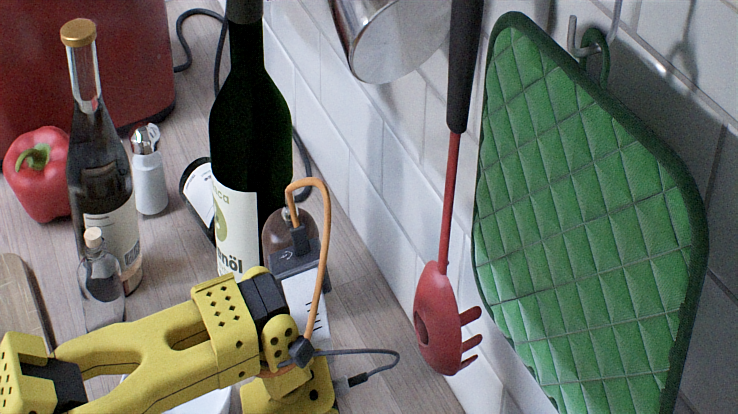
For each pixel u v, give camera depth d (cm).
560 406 57.2
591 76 49.0
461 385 84.4
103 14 103.8
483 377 80.0
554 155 52.5
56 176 97.0
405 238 89.9
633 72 54.3
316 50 102.0
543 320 57.0
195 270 96.9
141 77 109.5
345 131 98.6
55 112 106.0
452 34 59.7
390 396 86.3
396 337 91.4
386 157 89.9
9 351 54.1
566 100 50.6
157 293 94.4
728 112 48.1
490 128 58.4
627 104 55.3
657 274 46.3
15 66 101.5
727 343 51.5
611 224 48.9
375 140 91.7
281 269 68.8
